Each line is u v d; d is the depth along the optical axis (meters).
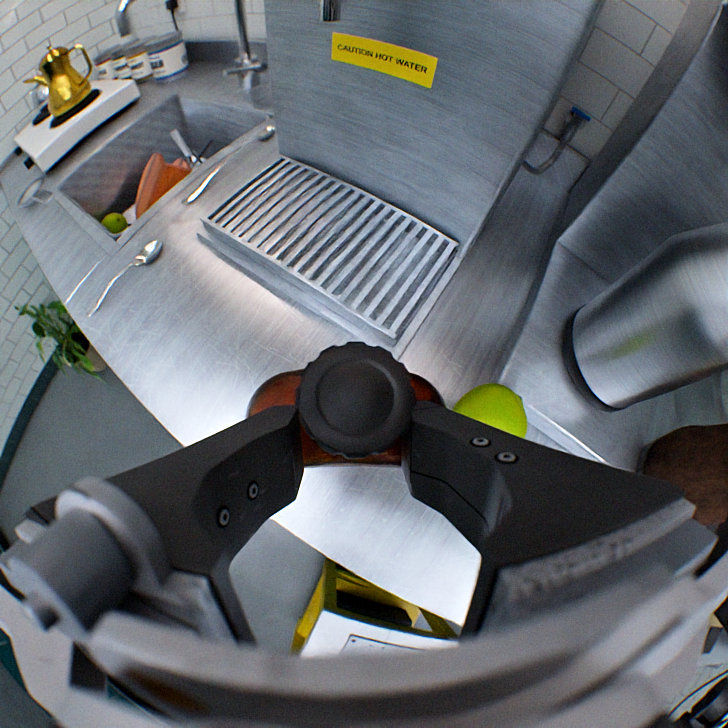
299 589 0.956
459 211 0.291
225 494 0.064
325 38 0.185
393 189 0.317
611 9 0.129
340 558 0.249
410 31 0.152
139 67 0.473
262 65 0.430
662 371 0.182
